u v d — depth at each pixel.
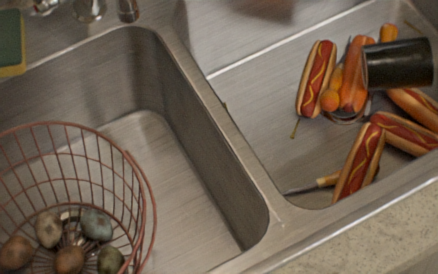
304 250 1.078
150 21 1.253
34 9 1.207
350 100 1.398
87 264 1.297
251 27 1.415
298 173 1.367
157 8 1.263
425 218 1.097
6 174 1.377
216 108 1.180
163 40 1.236
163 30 1.244
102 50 1.274
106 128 1.415
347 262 1.072
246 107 1.427
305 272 1.067
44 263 1.305
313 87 1.406
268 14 1.411
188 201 1.349
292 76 1.453
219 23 1.365
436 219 1.096
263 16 1.408
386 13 1.511
